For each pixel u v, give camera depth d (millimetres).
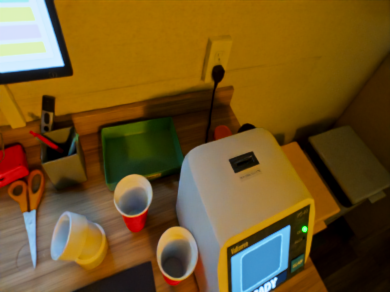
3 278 431
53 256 397
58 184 525
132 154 621
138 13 491
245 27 629
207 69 643
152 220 537
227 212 352
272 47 724
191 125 720
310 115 1167
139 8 485
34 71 394
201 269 418
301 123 1189
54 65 400
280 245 387
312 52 823
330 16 734
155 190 580
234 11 581
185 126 713
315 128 1309
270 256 382
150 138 661
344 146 1091
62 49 388
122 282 457
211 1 538
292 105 1024
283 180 403
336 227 1484
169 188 589
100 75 553
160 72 617
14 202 508
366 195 953
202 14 552
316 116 1204
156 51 570
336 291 1277
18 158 527
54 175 500
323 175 1052
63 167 496
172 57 600
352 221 1360
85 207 528
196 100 720
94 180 567
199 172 386
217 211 351
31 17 340
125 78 587
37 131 565
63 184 533
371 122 1171
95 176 573
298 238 406
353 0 726
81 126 609
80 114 593
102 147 577
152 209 552
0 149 558
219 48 610
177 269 488
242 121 948
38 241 474
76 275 453
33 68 390
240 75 753
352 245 1445
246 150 426
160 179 599
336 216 1108
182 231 431
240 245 342
